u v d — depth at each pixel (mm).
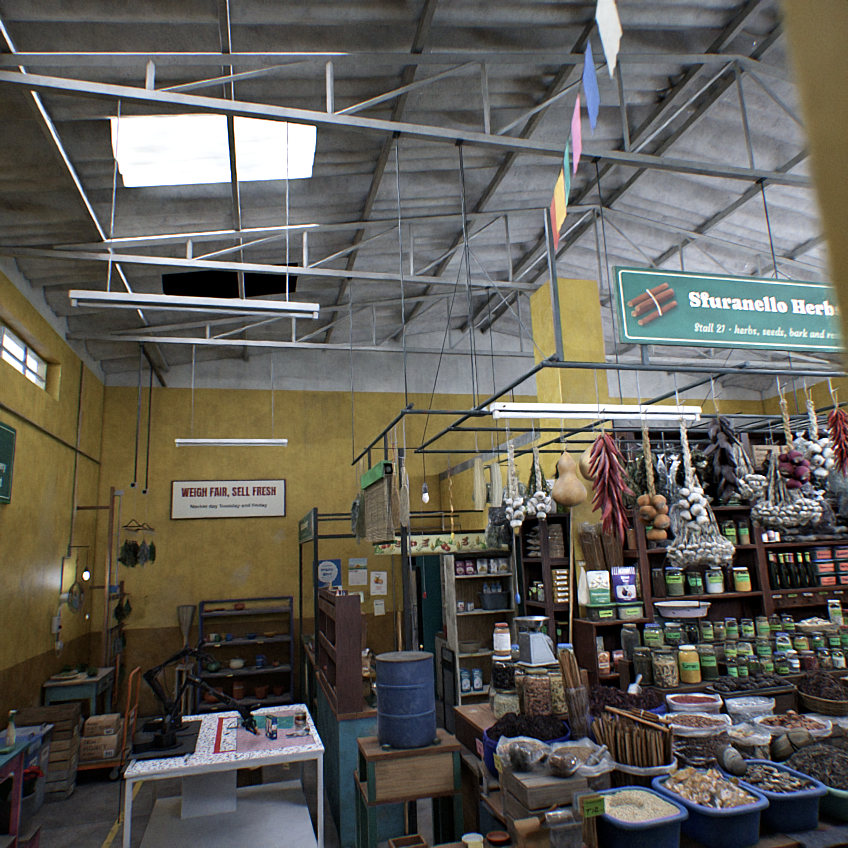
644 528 5690
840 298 327
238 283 6968
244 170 5013
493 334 10530
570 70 4480
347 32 4062
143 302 3278
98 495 8571
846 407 9951
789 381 11028
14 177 4465
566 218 6902
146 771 3638
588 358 5935
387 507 3968
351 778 4414
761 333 2945
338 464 9461
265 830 4097
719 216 6690
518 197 6394
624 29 4623
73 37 3623
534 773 2558
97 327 7293
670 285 2871
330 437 9512
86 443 7976
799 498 3976
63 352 7015
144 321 7229
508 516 3488
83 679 6562
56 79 3385
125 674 7847
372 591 9216
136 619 8389
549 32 4464
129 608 8198
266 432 9292
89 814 5077
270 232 5736
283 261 6666
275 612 8833
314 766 6004
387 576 9313
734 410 11429
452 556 6772
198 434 9049
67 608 7243
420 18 3827
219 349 9091
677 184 6573
